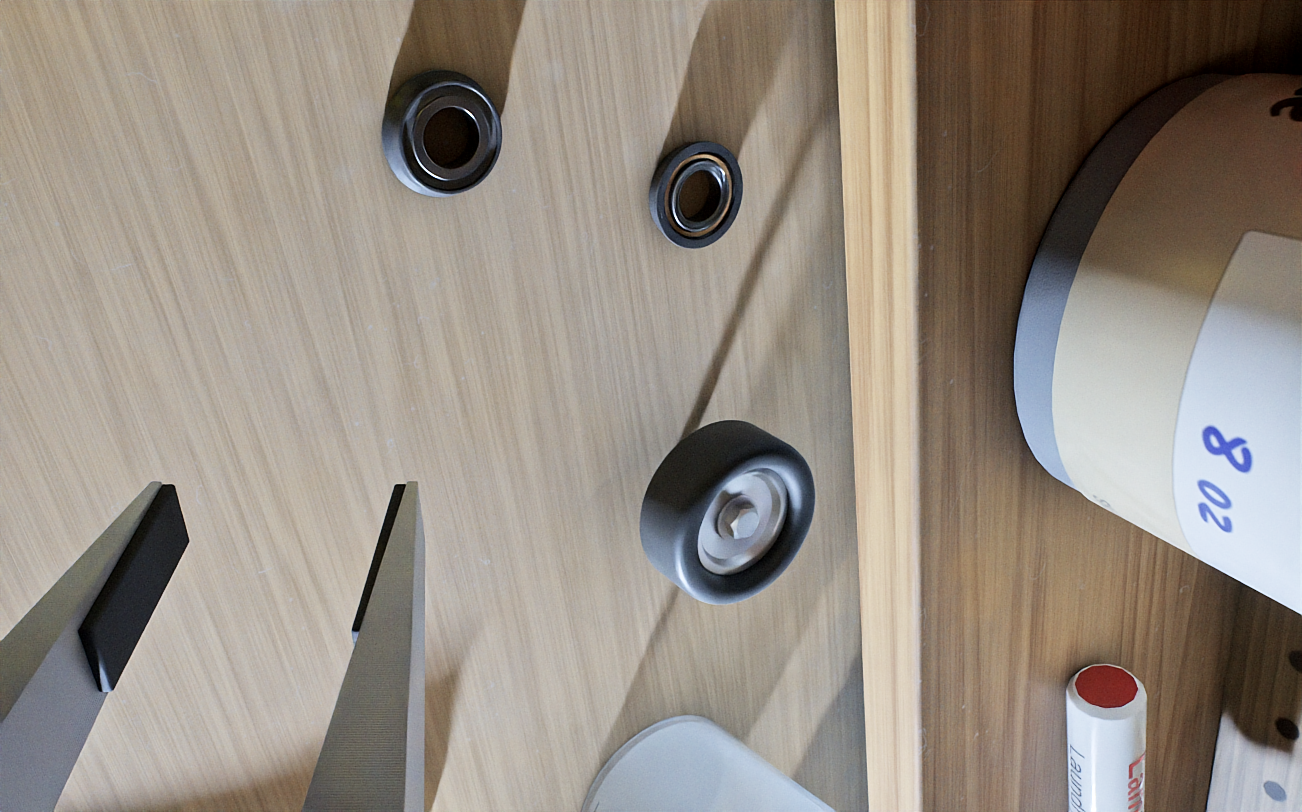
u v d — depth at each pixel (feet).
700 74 1.201
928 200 0.661
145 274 0.960
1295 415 0.592
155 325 0.979
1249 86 0.698
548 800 1.450
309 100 0.986
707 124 1.228
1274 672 1.093
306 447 1.096
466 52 1.050
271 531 1.106
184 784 1.149
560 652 1.374
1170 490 0.681
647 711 1.497
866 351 0.737
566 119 1.131
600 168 1.172
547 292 1.188
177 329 0.990
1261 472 0.616
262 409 1.058
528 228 1.149
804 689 1.671
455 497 1.212
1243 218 0.627
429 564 1.223
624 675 1.449
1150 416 0.667
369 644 0.470
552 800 1.454
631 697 1.471
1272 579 0.660
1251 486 0.626
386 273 1.081
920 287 0.683
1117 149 0.709
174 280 0.975
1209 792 1.219
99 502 1.004
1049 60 0.678
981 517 0.802
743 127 1.256
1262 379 0.605
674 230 1.232
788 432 1.464
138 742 1.105
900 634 0.824
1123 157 0.702
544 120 1.118
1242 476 0.628
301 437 1.090
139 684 1.084
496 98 1.082
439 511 1.207
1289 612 1.054
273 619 1.141
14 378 0.931
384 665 0.460
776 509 1.311
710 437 1.249
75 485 0.988
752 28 1.218
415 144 1.026
